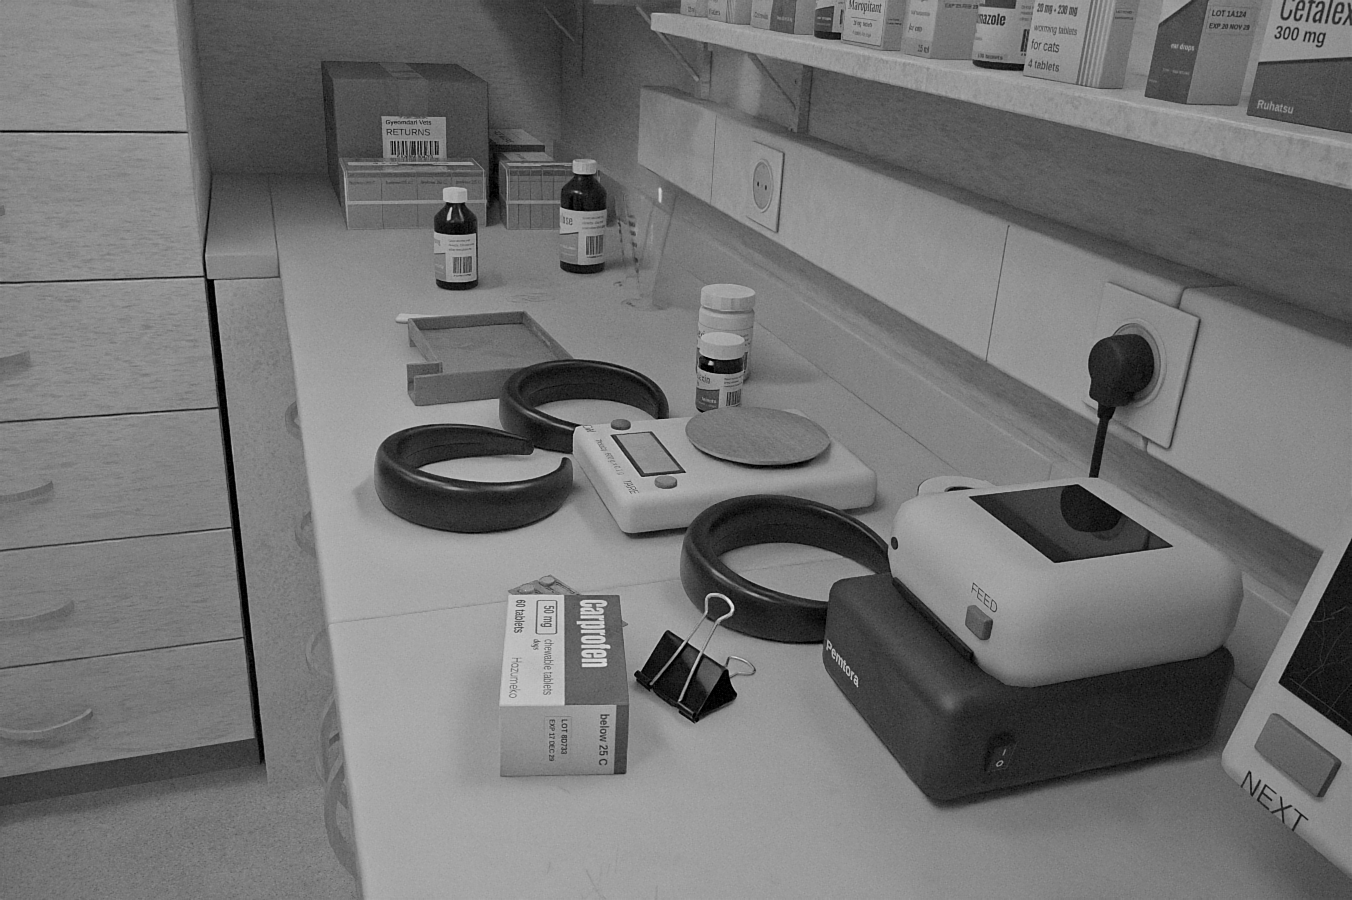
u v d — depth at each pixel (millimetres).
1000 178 934
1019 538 606
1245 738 499
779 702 673
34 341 1530
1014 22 737
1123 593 576
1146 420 727
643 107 1620
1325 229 652
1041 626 562
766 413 970
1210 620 597
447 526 841
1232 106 601
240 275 1569
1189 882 555
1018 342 851
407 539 834
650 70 1724
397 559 806
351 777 594
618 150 1909
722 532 818
